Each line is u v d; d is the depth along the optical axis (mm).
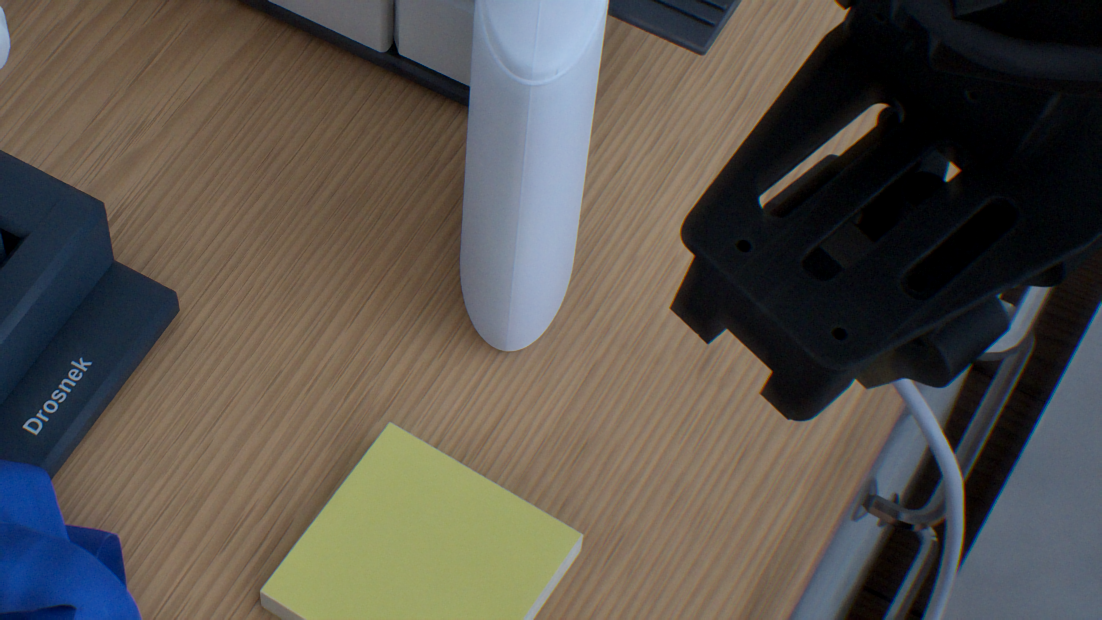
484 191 742
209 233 839
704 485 775
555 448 785
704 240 446
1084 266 1752
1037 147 453
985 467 1660
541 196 730
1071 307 1732
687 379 797
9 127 869
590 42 685
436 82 860
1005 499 875
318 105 869
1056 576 856
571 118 705
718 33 805
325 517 760
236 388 802
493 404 795
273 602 746
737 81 868
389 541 754
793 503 769
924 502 1647
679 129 857
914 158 459
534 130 696
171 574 764
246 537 771
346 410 796
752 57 874
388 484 766
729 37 880
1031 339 1113
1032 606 850
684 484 775
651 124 858
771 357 446
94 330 801
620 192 842
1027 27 403
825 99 464
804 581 768
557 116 695
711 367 800
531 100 683
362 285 824
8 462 756
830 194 453
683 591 753
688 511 769
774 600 750
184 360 810
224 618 755
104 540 757
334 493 765
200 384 804
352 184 849
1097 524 868
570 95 692
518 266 761
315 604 743
